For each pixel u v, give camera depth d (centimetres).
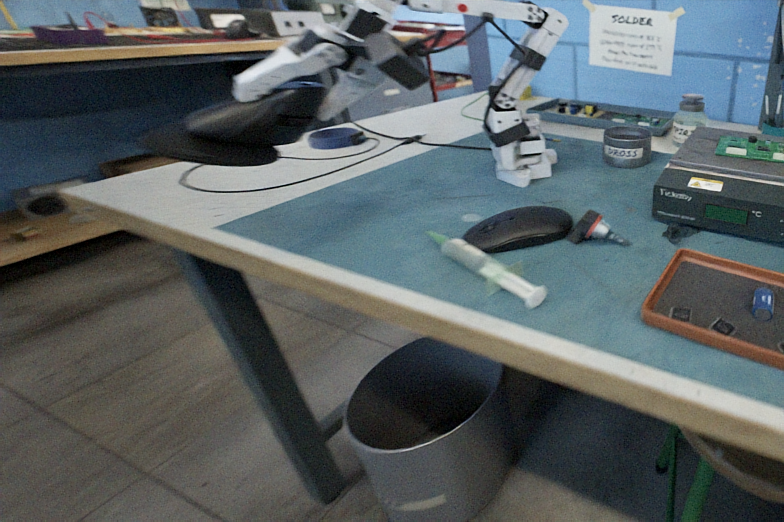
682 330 28.6
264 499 76.1
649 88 92.5
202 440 85.2
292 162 54.3
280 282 35.7
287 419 65.1
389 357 76.9
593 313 30.8
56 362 100.3
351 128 64.0
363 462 64.6
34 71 101.2
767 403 24.6
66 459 80.5
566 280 34.3
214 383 97.5
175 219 39.8
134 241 147.8
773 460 40.4
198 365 101.8
